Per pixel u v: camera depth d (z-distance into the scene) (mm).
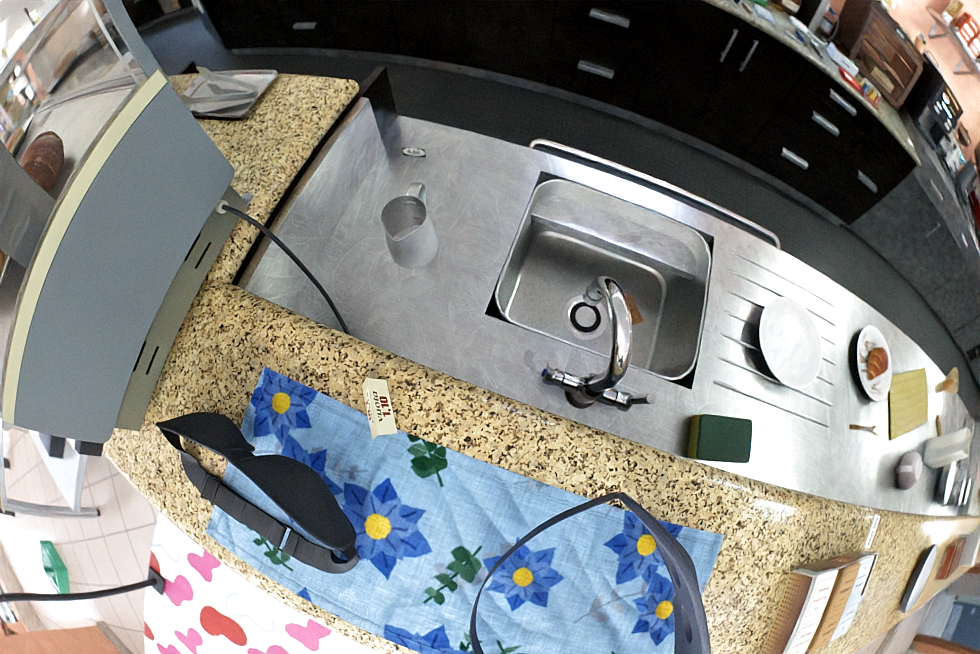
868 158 1004
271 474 255
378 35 1610
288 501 244
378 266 562
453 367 515
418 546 303
